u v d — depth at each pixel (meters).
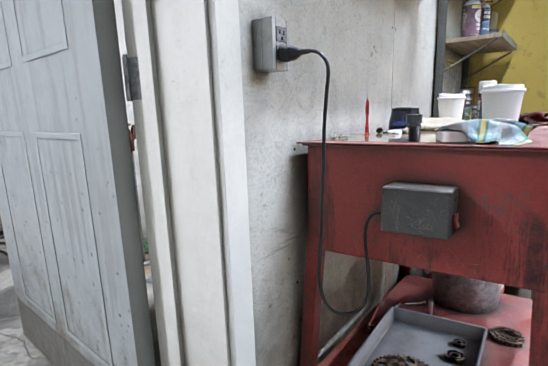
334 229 0.895
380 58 1.253
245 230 0.773
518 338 1.138
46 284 1.254
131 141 2.174
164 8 0.701
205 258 0.773
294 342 1.009
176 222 0.801
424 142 0.767
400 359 1.060
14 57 1.060
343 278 1.207
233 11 0.682
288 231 0.930
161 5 0.704
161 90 0.748
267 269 0.878
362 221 0.852
